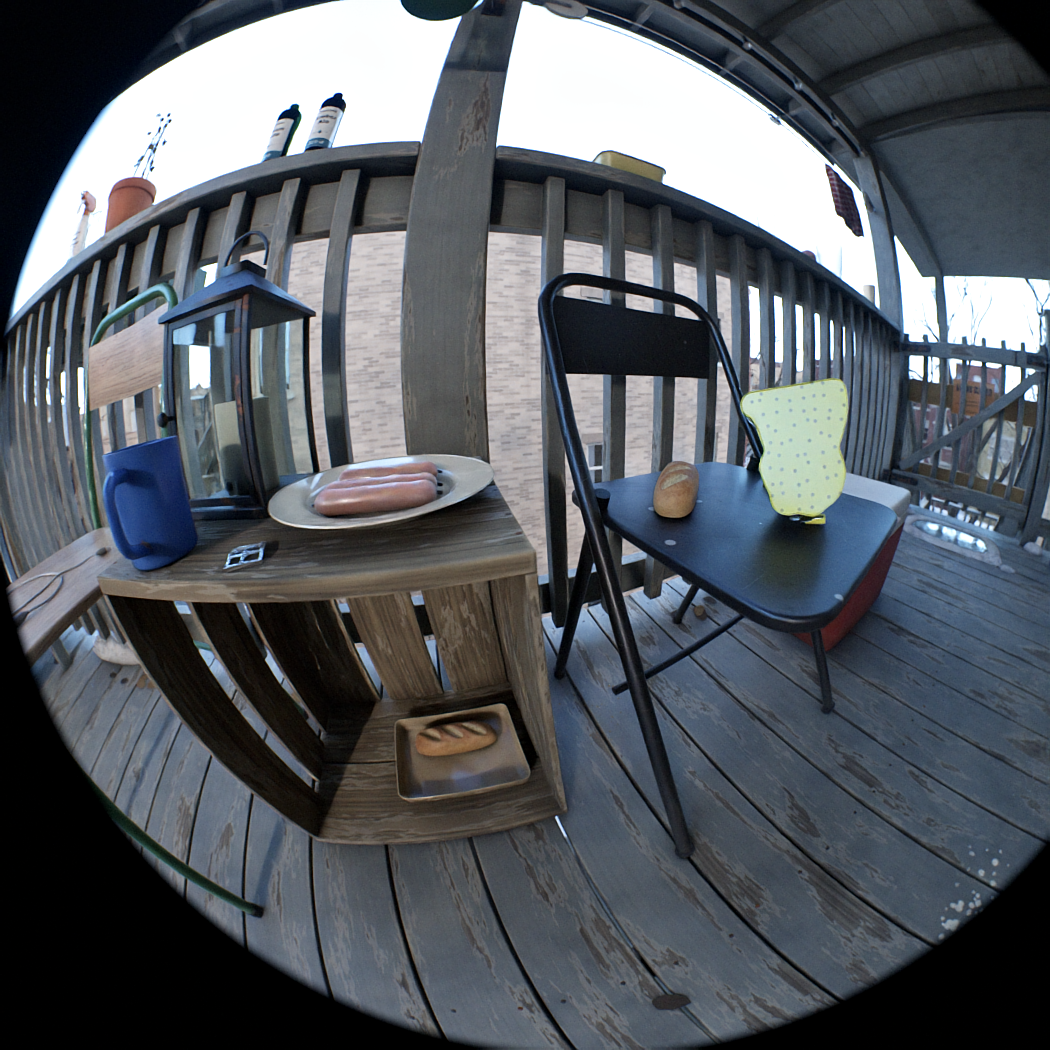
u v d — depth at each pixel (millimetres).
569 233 577
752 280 800
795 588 220
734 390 602
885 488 714
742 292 743
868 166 1081
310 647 403
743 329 766
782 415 335
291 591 144
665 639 741
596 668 656
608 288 511
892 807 178
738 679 584
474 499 304
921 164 943
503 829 278
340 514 231
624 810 325
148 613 96
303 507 219
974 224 1137
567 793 358
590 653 704
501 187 496
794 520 342
